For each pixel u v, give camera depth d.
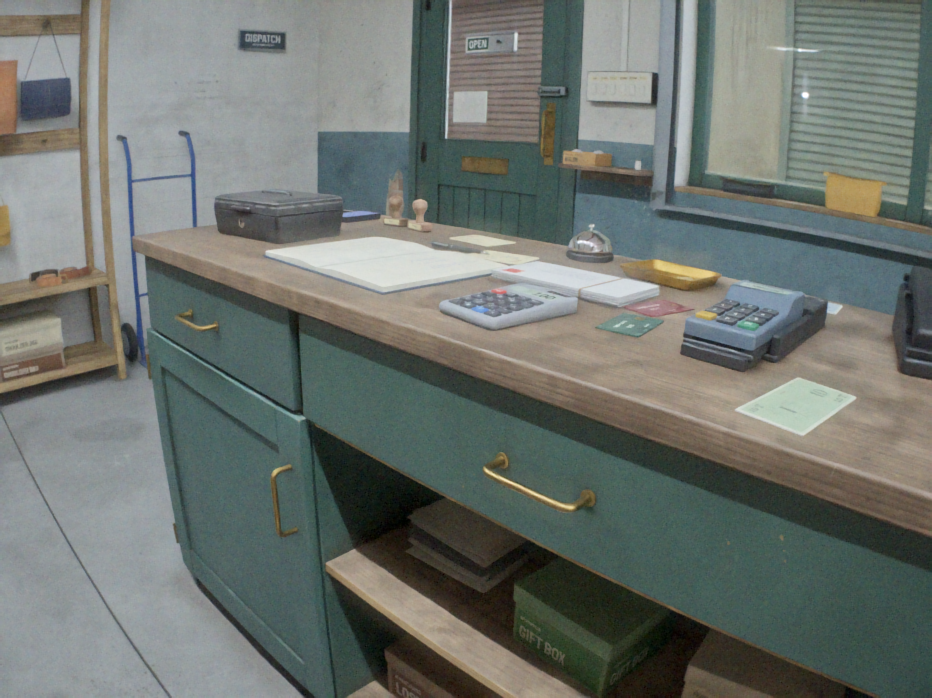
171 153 3.292
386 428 0.846
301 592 1.127
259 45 3.459
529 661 0.887
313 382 0.945
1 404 2.602
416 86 3.270
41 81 2.551
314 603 1.102
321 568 1.096
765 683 0.722
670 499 0.577
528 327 0.763
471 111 3.105
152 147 3.202
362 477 1.111
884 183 1.963
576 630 0.825
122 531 1.824
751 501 0.521
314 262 1.025
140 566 1.677
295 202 1.239
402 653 1.186
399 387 0.810
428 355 0.742
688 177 2.543
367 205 3.745
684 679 0.775
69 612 1.446
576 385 0.610
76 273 2.859
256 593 1.301
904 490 0.417
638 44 2.422
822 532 0.480
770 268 2.272
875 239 1.971
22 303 2.871
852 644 0.471
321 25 3.721
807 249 2.159
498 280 0.989
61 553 1.674
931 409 0.552
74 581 1.567
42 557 1.640
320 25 3.727
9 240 2.648
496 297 0.819
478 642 0.924
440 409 0.766
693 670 0.763
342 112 3.738
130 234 3.007
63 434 2.389
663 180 2.427
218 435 1.242
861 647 0.465
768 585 0.521
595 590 0.889
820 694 0.691
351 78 3.625
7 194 2.683
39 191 2.806
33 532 1.747
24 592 1.482
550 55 2.712
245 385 1.115
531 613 0.891
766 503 0.512
